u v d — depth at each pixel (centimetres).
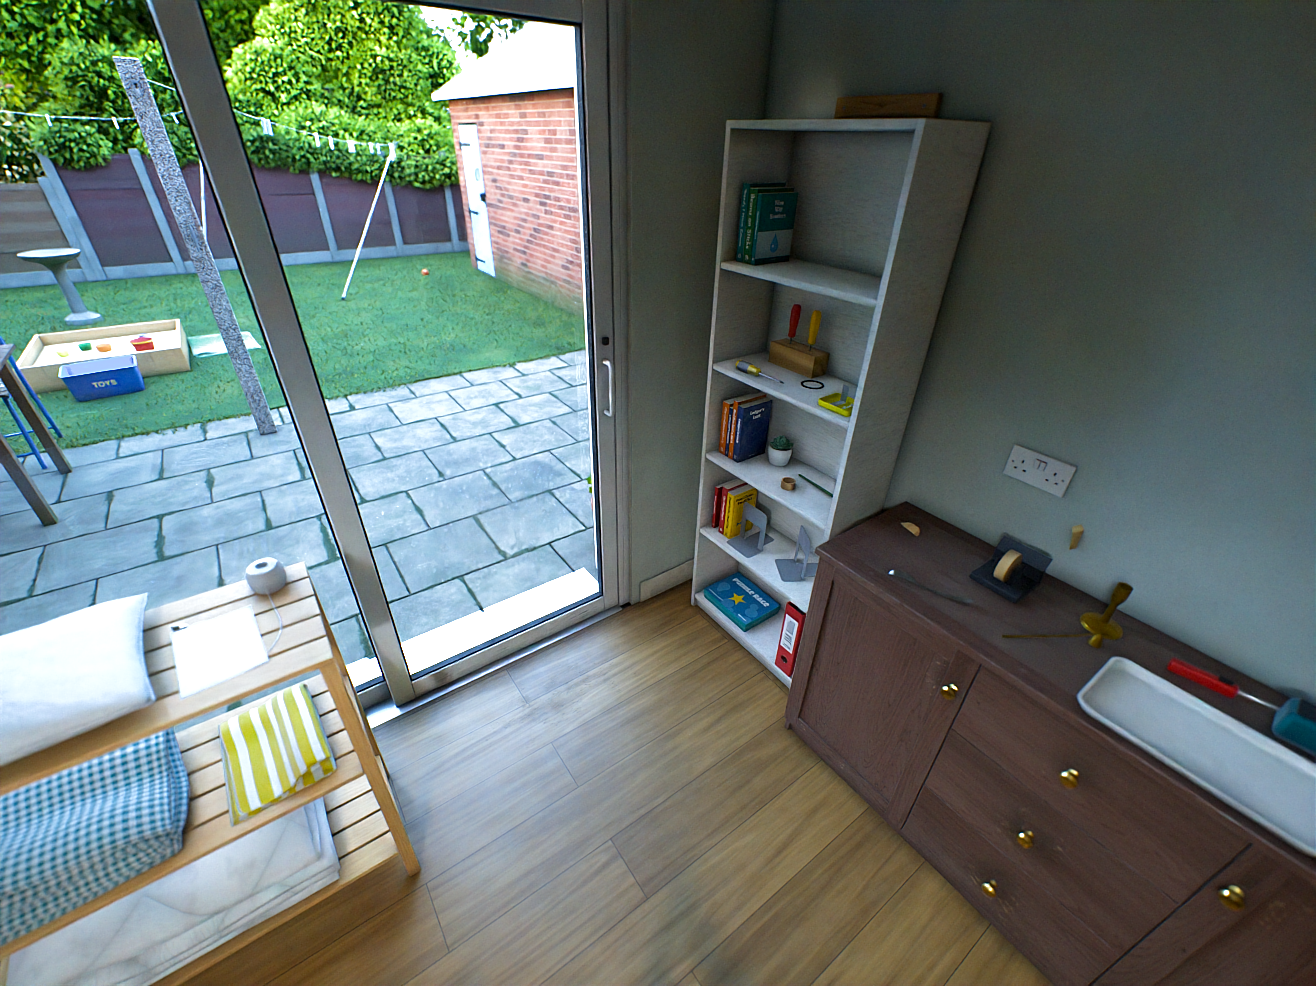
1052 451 138.4
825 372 182.4
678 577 257.5
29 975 111.2
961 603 136.6
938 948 144.4
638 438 206.3
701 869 158.8
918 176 120.0
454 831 166.0
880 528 162.5
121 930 118.8
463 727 195.1
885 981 138.5
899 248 127.2
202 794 123.9
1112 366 123.7
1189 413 115.6
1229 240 103.8
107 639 104.4
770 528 226.9
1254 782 99.0
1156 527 125.9
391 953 141.0
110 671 98.8
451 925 146.3
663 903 151.6
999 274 136.3
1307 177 94.4
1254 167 98.8
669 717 200.3
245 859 131.7
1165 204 109.3
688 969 139.6
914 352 150.8
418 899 151.1
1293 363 101.9
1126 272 117.0
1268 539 111.5
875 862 161.4
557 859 160.2
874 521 165.4
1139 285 115.9
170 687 104.0
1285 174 96.2
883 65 143.6
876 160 149.5
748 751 189.8
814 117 163.2
